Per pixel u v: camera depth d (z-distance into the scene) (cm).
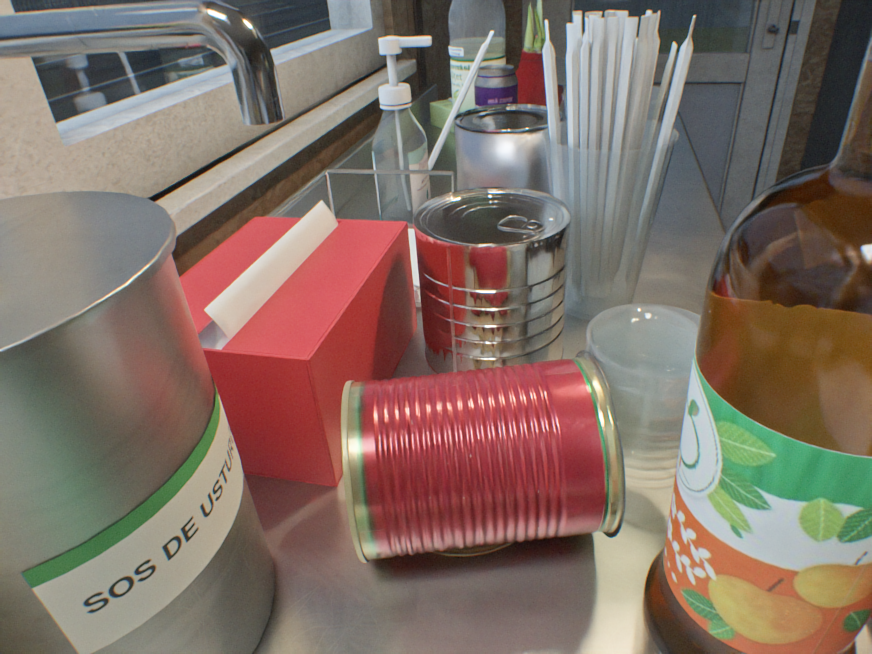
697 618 22.0
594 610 27.3
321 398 31.5
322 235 42.0
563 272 38.9
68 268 17.8
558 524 26.3
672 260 55.9
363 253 39.9
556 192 44.7
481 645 26.2
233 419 33.5
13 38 13.0
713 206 66.3
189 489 20.9
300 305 34.4
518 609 27.6
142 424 18.5
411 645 26.4
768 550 18.0
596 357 43.8
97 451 17.3
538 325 38.9
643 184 73.3
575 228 44.2
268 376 31.1
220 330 36.3
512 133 53.0
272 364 30.5
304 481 35.0
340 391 34.0
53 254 18.7
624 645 25.8
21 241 19.8
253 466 35.4
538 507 25.6
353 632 27.1
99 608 19.0
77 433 16.6
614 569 29.0
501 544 30.5
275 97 12.7
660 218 64.3
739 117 201.7
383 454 25.2
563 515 25.9
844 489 15.7
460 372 28.7
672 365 42.4
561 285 39.5
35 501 16.4
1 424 15.1
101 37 12.6
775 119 199.3
